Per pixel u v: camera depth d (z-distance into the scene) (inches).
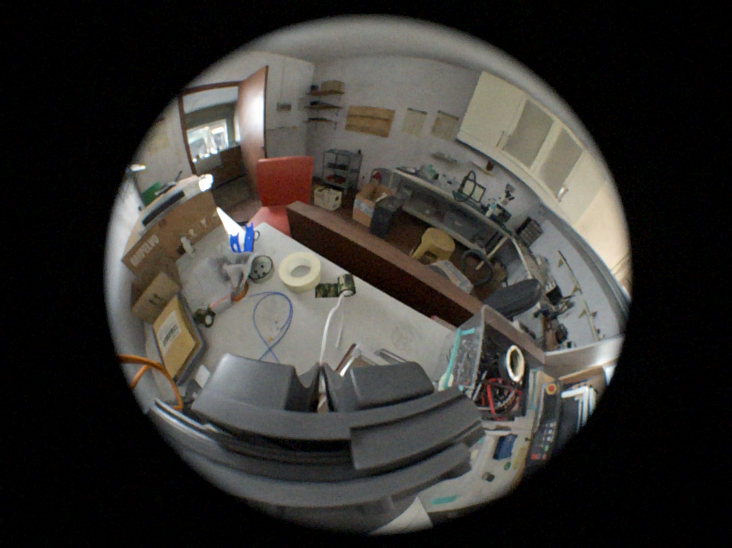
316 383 2.87
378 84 39.48
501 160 38.53
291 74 28.50
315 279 16.11
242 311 12.97
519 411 5.68
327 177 90.85
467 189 64.82
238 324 12.02
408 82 33.73
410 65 23.80
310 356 12.43
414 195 87.26
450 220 70.82
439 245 45.14
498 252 77.91
